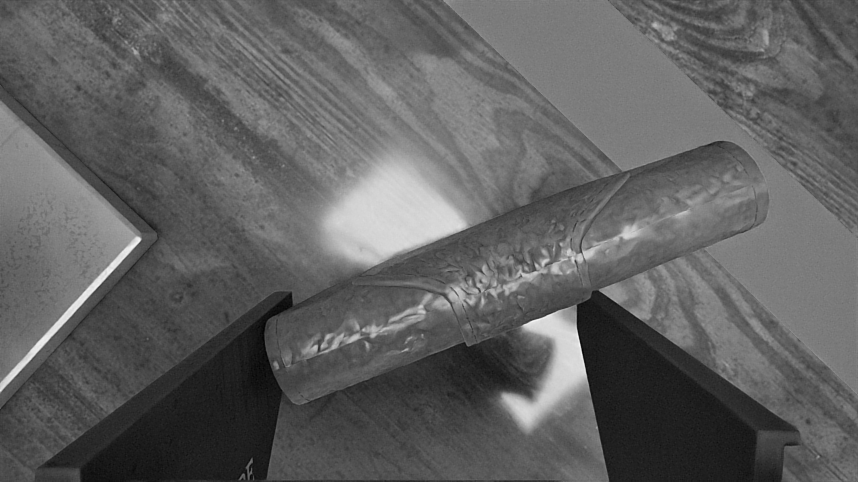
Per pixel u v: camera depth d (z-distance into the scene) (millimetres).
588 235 100
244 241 190
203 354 85
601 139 187
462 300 99
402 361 105
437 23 187
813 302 187
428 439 190
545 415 189
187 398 75
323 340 102
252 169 189
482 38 187
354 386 190
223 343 91
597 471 189
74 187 177
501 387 189
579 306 127
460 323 100
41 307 178
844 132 186
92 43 190
